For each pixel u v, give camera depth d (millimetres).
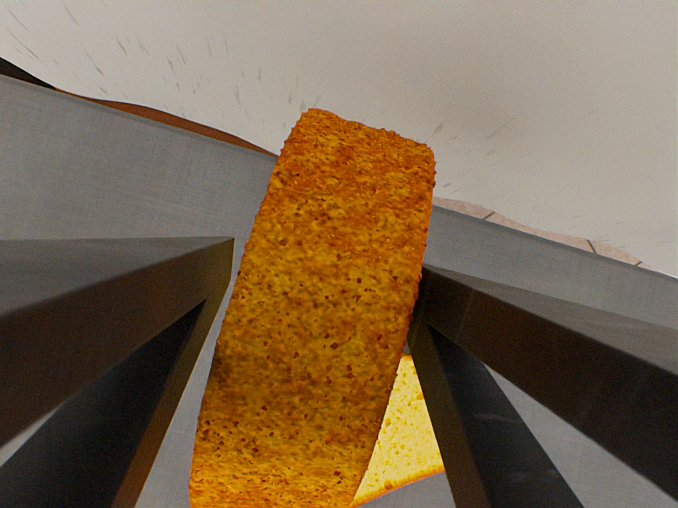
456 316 78
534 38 145
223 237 95
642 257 376
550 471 70
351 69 192
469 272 359
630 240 352
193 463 85
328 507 91
